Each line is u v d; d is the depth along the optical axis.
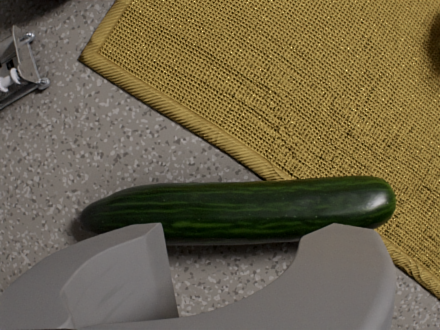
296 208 0.208
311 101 0.241
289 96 0.242
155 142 0.249
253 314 0.066
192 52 0.244
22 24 0.252
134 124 0.249
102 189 0.252
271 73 0.242
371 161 0.239
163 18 0.245
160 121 0.248
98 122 0.251
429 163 0.237
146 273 0.121
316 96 0.241
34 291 0.079
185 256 0.250
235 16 0.242
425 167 0.237
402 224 0.239
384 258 0.085
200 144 0.247
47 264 0.094
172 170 0.249
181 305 0.251
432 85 0.235
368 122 0.239
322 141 0.241
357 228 0.116
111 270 0.105
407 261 0.239
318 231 0.112
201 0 0.243
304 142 0.242
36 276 0.087
